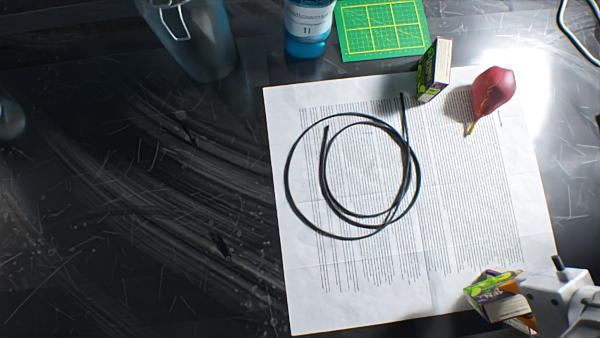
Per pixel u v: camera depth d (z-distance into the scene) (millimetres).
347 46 522
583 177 489
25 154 499
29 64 523
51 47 527
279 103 509
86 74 519
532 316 319
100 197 488
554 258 270
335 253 473
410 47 521
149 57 523
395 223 479
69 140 502
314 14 398
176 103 510
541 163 493
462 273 467
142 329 458
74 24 534
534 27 530
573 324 224
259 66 519
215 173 493
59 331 457
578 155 495
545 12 534
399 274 468
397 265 470
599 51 523
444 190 486
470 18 532
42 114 509
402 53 519
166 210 484
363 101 509
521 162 492
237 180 491
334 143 498
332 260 471
